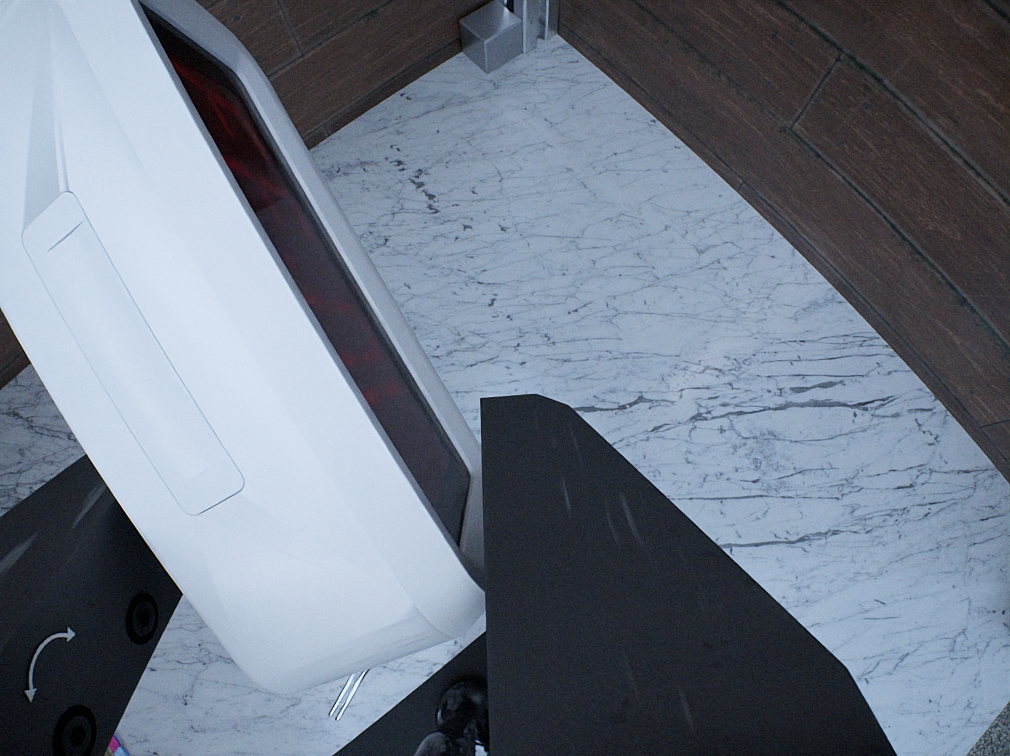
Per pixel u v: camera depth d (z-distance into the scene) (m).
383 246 0.404
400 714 0.321
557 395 0.371
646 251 0.397
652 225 0.403
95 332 0.069
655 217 0.405
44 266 0.068
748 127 0.356
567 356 0.378
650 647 0.050
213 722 0.320
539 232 0.404
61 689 0.060
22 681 0.054
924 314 0.329
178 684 0.327
